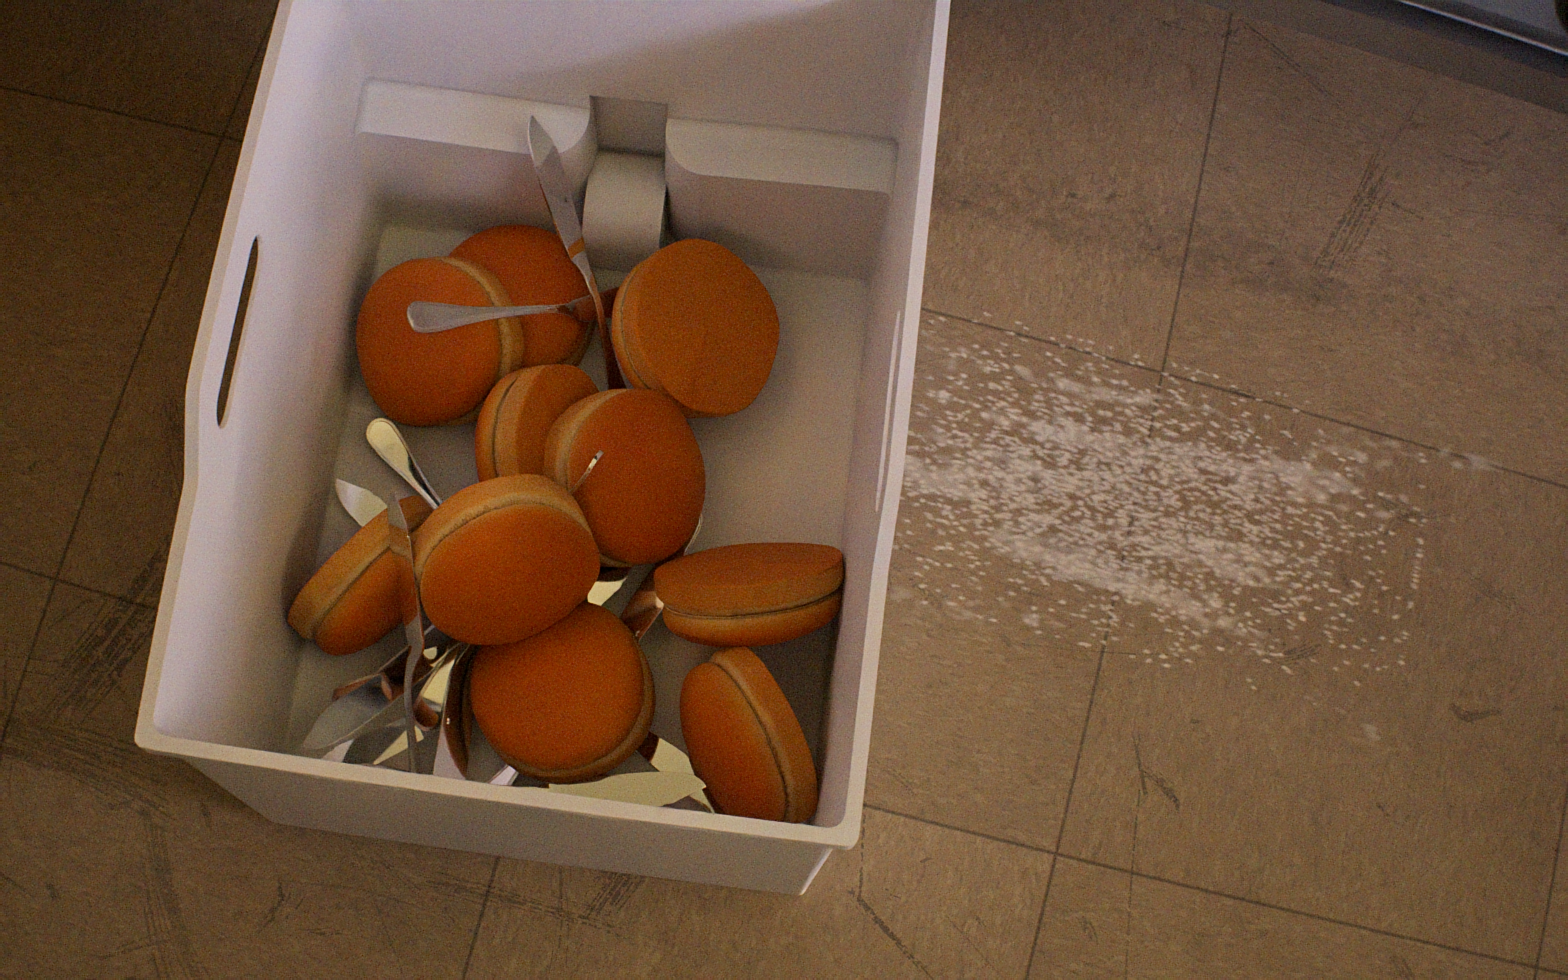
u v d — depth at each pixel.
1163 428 1.240
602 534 1.128
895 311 0.998
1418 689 1.199
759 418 1.228
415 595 1.087
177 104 1.278
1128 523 1.222
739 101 1.126
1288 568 1.218
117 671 1.168
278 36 0.960
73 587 1.181
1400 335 1.267
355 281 1.199
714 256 1.198
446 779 0.888
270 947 1.125
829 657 1.175
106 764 1.151
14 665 1.165
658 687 1.178
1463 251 1.287
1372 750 1.186
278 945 1.126
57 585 1.181
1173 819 1.170
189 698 0.947
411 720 1.114
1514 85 1.067
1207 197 1.289
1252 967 1.145
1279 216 1.287
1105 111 1.304
